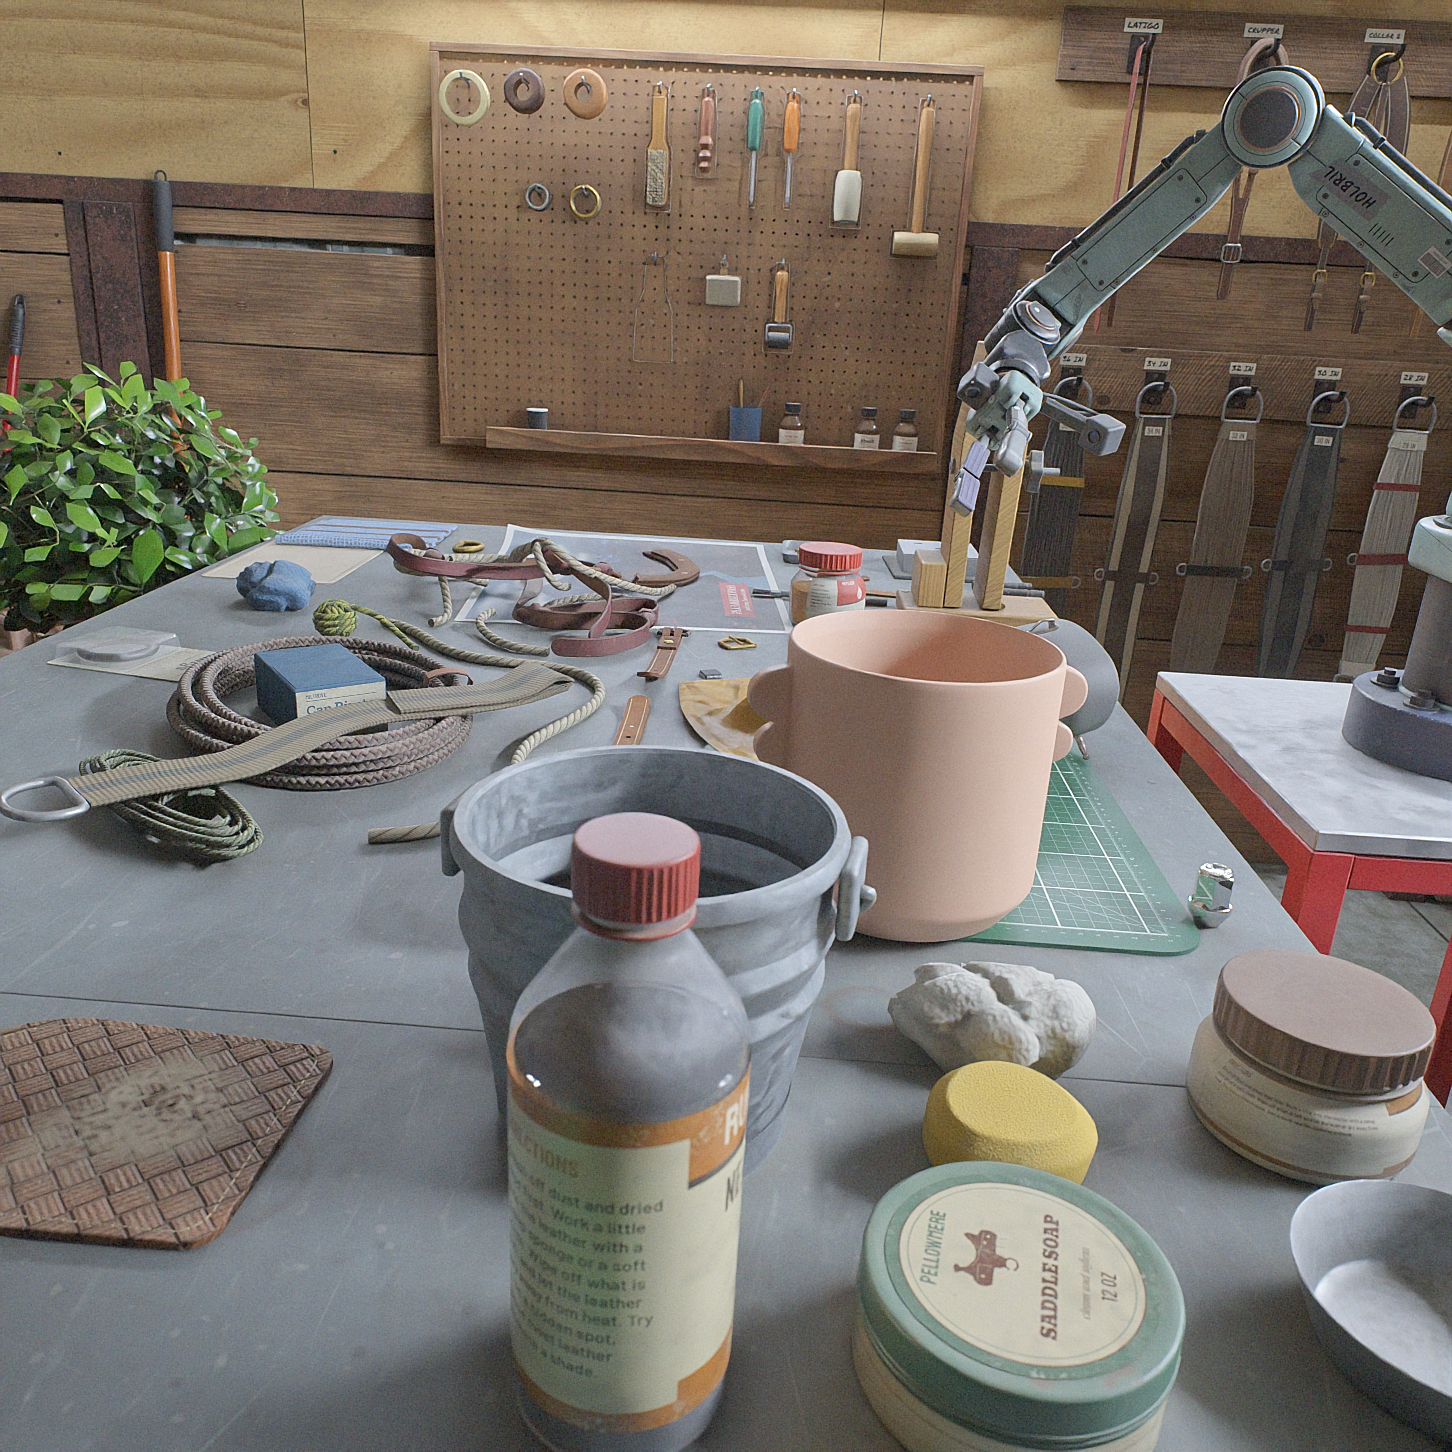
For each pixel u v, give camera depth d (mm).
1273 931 695
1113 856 774
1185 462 2736
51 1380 374
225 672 973
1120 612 2791
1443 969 1262
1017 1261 386
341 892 682
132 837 734
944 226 2572
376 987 592
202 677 915
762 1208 461
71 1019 546
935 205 2559
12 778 809
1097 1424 342
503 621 1251
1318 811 853
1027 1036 526
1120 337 2655
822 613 1270
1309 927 845
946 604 1321
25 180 2682
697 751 537
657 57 2492
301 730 819
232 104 2608
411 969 609
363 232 2683
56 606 1675
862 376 2686
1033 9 2455
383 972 605
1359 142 865
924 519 2818
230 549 1713
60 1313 398
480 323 2698
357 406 2809
